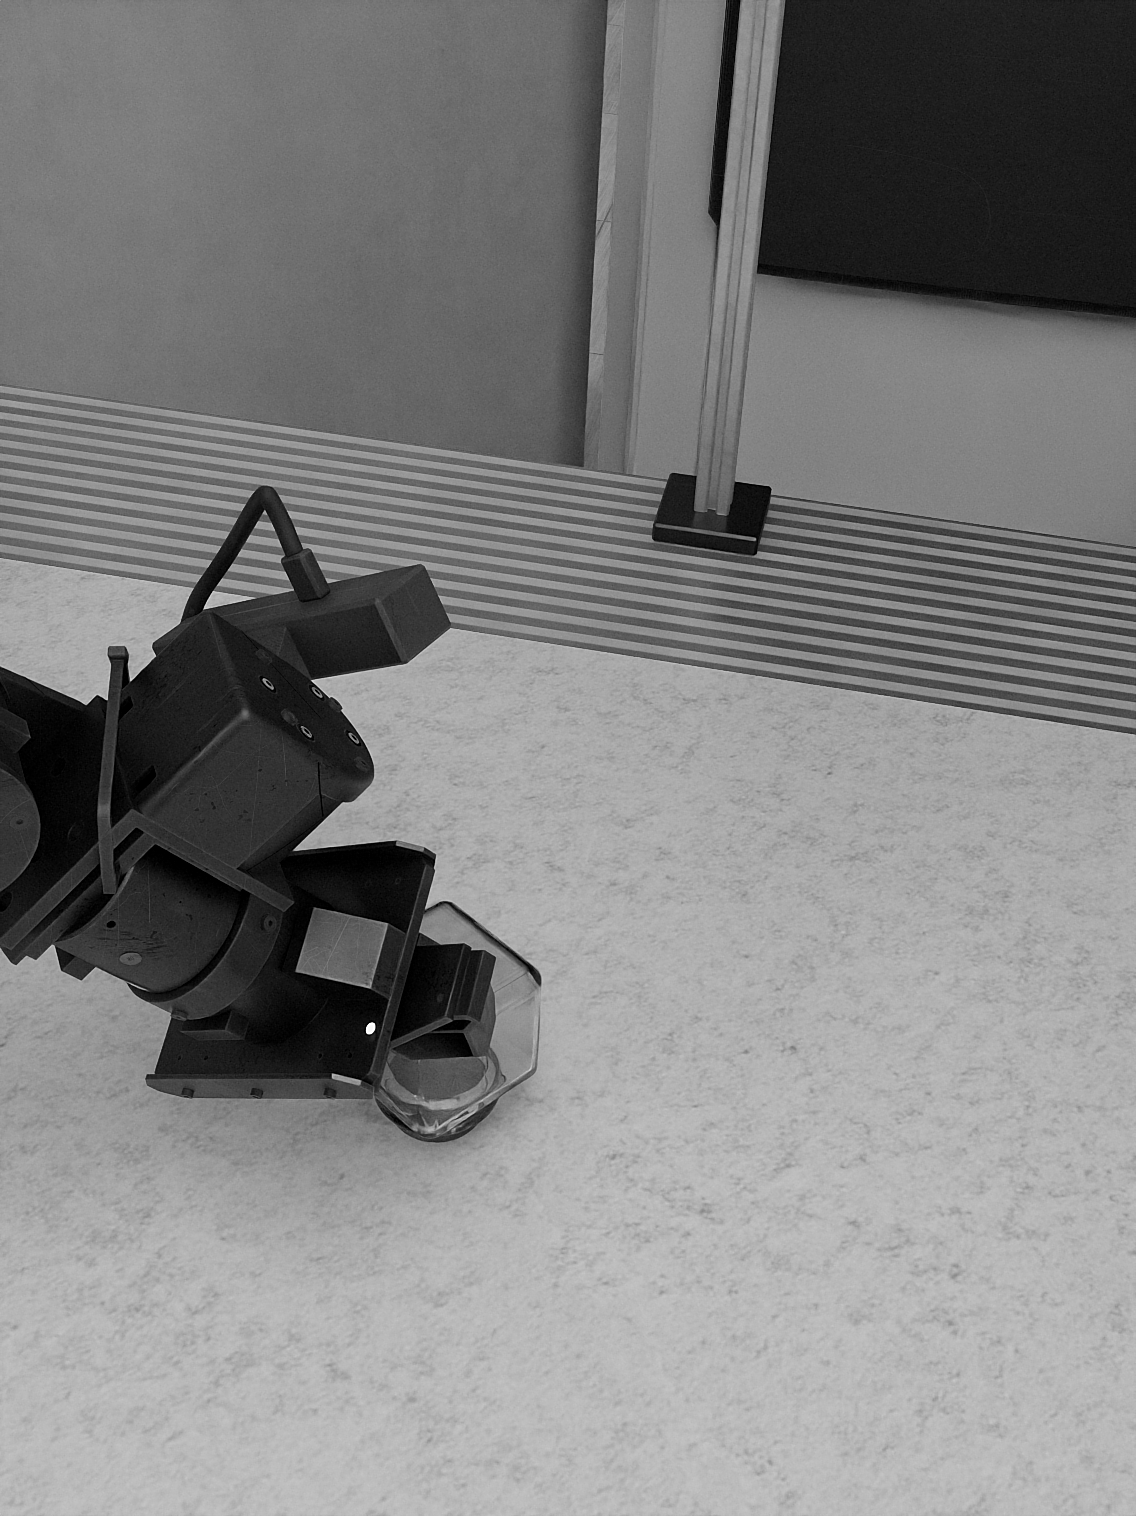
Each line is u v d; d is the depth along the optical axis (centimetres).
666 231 161.0
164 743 65.8
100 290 191.3
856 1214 80.6
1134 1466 72.5
